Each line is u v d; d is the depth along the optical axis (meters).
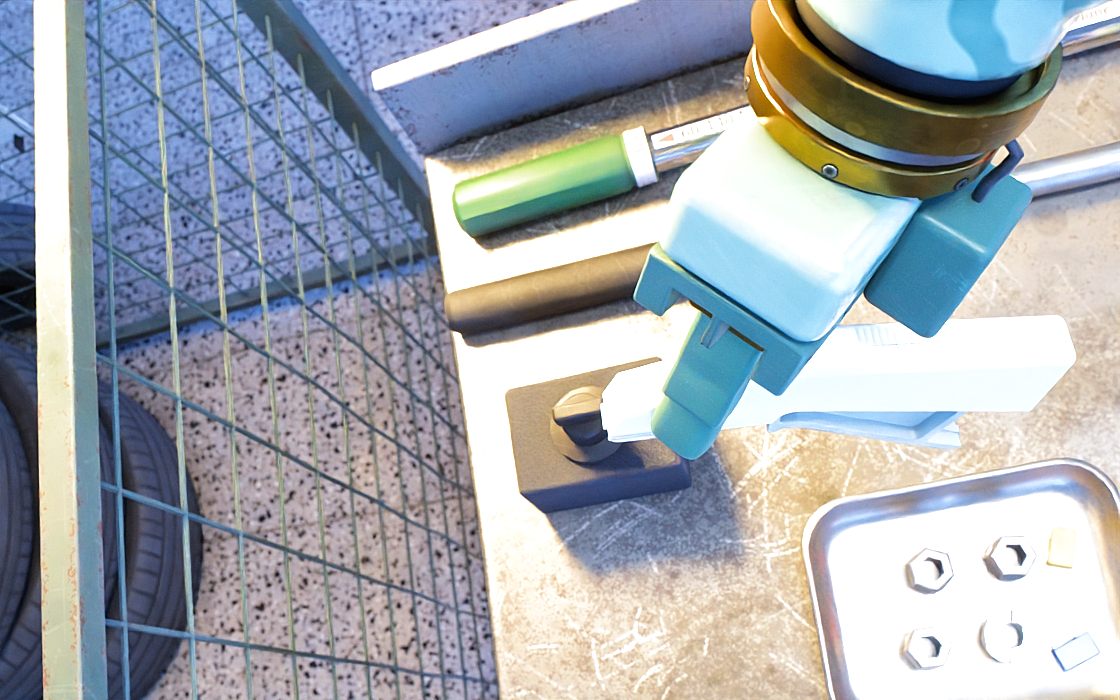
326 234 1.708
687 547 0.545
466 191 0.631
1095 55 0.472
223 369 1.757
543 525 0.592
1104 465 0.438
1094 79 0.471
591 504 0.573
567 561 0.579
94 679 0.530
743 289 0.241
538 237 0.633
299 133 1.783
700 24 0.555
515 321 0.617
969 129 0.198
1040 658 0.434
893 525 0.485
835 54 0.211
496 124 0.652
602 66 0.594
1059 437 0.452
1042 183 0.464
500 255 0.644
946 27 0.185
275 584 1.612
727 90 0.585
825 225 0.223
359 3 1.777
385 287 1.627
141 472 1.581
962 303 0.491
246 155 1.834
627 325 0.590
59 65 0.634
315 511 1.605
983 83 0.196
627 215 0.604
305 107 1.051
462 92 0.620
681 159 0.573
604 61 0.589
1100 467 0.439
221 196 1.843
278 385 1.692
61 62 0.634
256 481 1.673
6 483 1.350
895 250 0.241
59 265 0.594
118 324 1.902
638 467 0.516
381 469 1.561
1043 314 0.467
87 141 0.636
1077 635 0.424
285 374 1.690
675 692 0.531
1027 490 0.452
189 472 1.746
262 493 1.662
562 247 0.623
